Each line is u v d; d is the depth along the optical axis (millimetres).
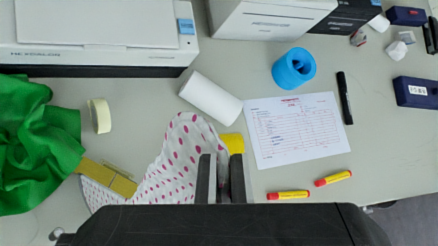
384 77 987
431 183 956
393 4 1082
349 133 888
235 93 790
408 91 965
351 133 891
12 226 569
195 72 706
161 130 703
